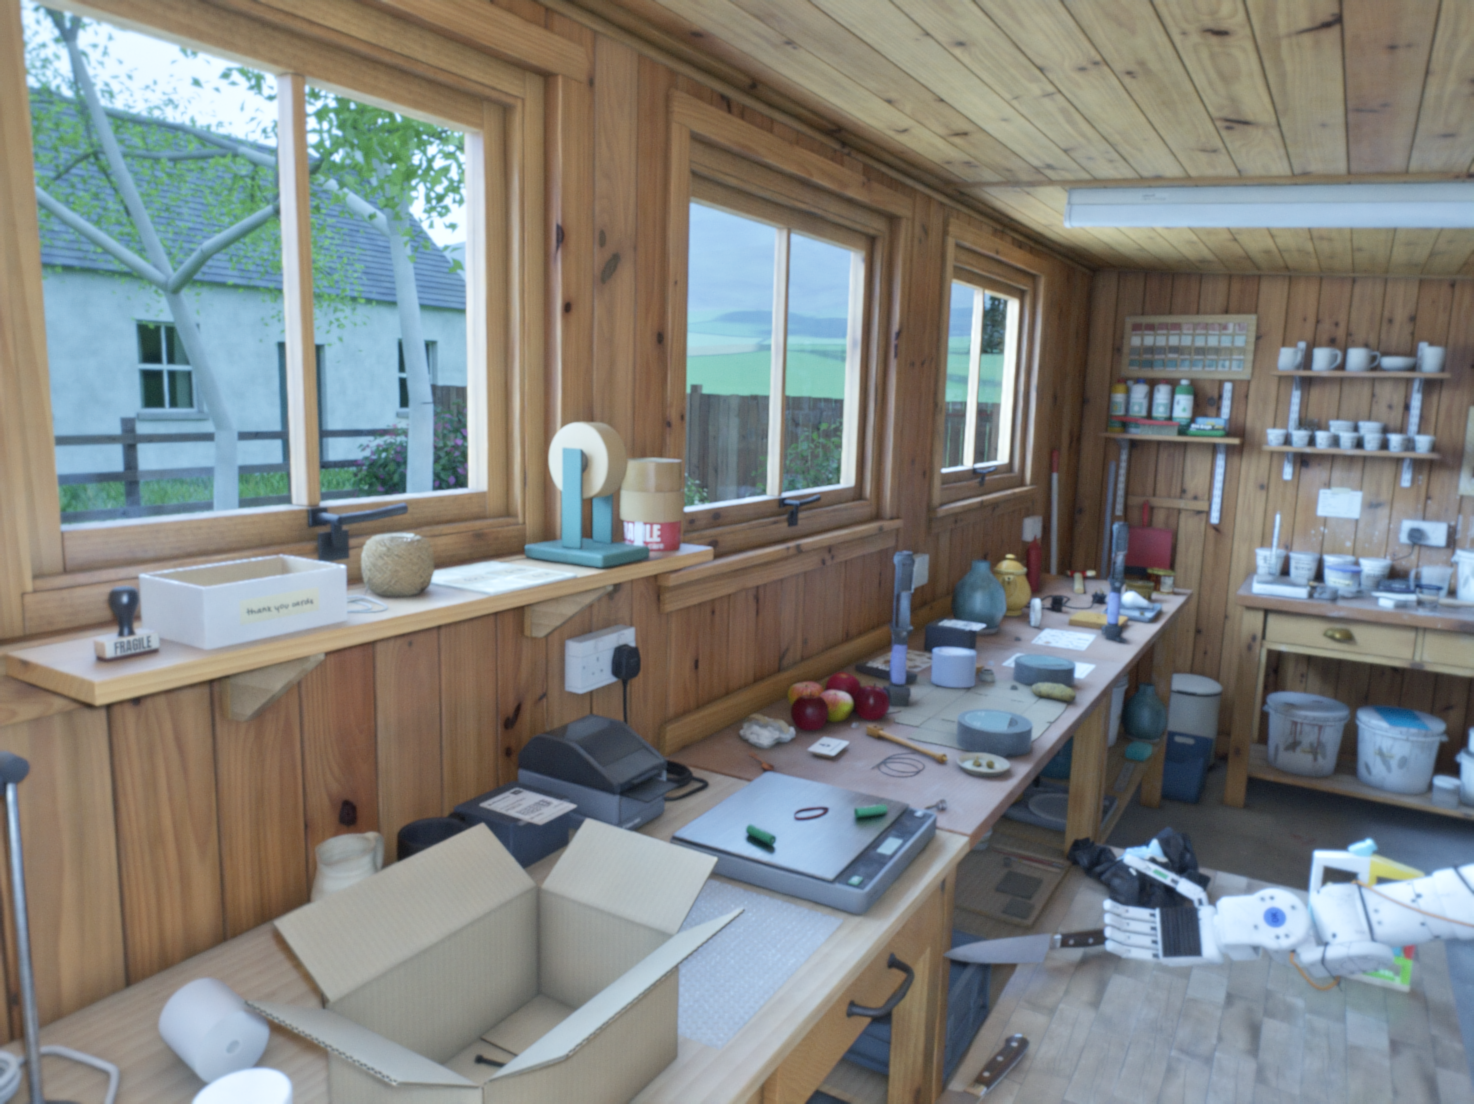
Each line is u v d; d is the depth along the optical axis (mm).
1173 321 4426
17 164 989
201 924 1184
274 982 1127
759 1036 1058
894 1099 1599
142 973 1129
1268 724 4433
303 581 1064
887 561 2858
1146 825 3810
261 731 1225
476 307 1540
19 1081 958
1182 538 4523
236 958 1172
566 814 1472
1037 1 1424
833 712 2175
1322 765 3989
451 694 1486
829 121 2203
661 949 955
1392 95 1723
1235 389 4345
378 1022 919
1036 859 2787
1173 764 4033
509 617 1574
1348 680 4257
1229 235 3344
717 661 2122
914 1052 1571
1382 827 3853
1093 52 1623
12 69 977
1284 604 3808
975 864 2762
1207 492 4449
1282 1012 1461
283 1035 1037
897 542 2910
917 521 3027
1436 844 3715
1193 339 4394
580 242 1606
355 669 1335
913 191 2746
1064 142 2240
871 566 2766
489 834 1111
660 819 1584
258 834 1236
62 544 1061
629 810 1511
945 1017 1783
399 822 1426
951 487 3324
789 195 2217
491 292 1539
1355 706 4255
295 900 1291
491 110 1501
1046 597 3639
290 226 1260
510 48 1438
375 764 1380
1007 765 1934
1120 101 1887
